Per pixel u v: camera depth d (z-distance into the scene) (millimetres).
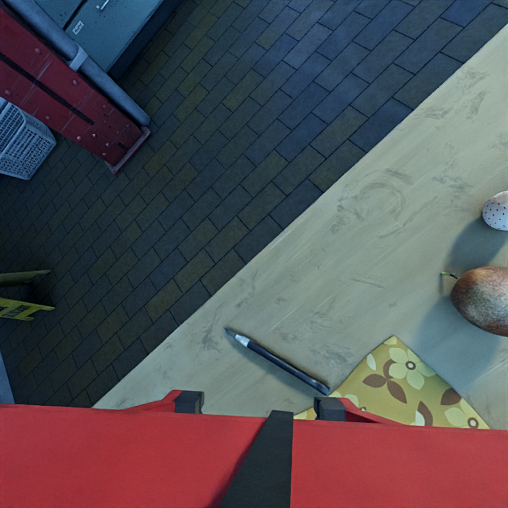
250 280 311
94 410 64
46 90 1136
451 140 255
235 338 298
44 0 1268
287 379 276
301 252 293
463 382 222
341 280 272
